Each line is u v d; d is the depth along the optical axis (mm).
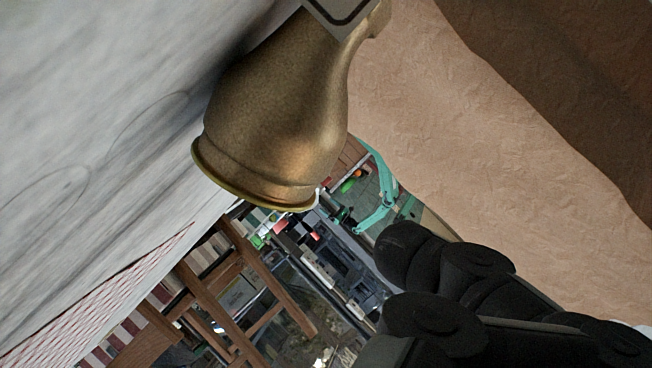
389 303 89
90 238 322
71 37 142
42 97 154
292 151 248
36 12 122
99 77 173
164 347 1545
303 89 244
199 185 469
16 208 200
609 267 409
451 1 355
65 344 583
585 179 361
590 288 451
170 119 264
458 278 128
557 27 388
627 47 381
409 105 463
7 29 117
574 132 348
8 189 182
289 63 244
